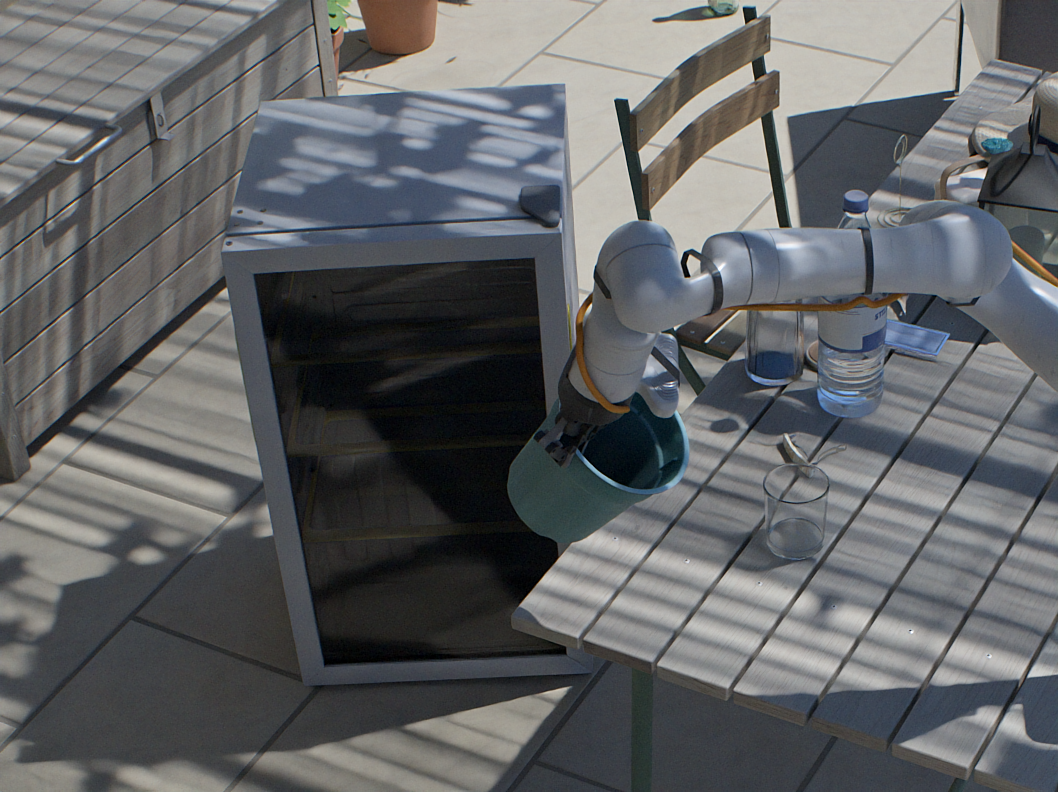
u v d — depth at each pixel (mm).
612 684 3537
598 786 3376
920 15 5261
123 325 4102
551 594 2567
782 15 5263
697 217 4563
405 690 3533
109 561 3779
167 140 3978
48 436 4053
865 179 4673
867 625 2532
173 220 4133
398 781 3386
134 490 3923
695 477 2723
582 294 4356
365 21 5098
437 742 3446
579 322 2050
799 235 1984
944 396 2842
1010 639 2503
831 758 3411
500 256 2954
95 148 3746
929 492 2697
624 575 2590
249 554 3785
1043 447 2762
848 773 3387
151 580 3739
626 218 4564
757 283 1973
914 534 2639
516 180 3035
